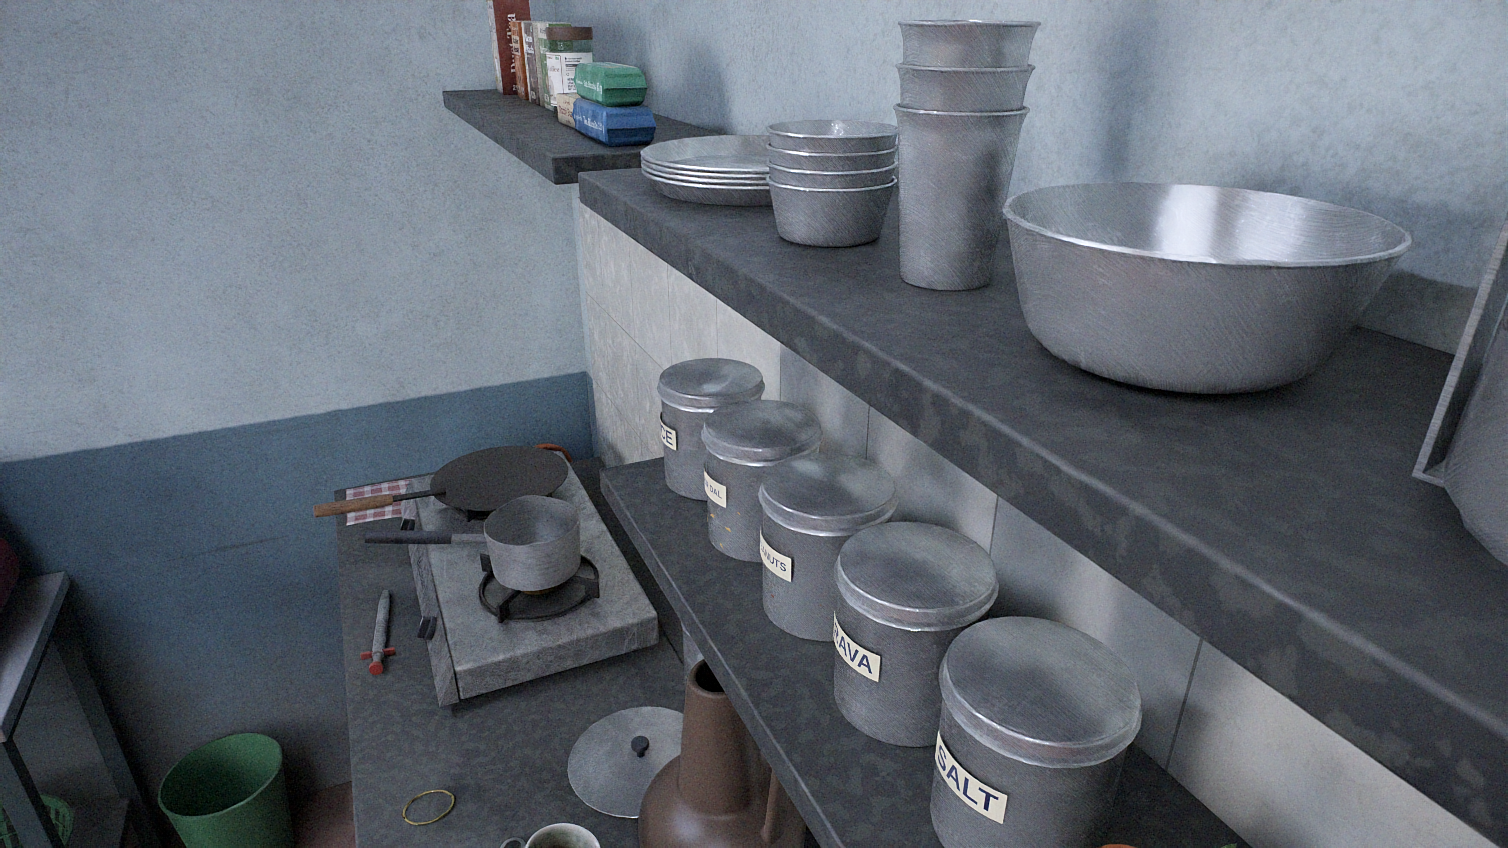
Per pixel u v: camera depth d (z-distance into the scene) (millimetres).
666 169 705
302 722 2125
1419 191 407
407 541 1351
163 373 1709
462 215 1825
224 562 1899
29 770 1899
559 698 1353
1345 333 341
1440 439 293
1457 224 395
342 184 1711
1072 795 486
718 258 563
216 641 1959
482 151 1793
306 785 2197
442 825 1142
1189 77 504
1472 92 381
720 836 974
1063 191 429
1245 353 325
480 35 1709
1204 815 574
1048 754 471
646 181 803
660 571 835
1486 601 235
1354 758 479
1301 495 287
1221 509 279
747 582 806
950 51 436
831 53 846
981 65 437
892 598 580
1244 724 541
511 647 1331
